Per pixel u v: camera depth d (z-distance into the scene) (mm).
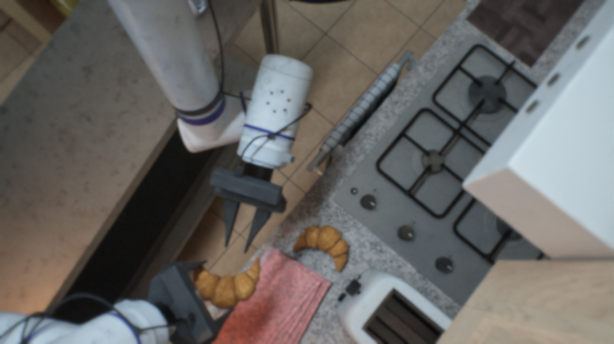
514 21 1225
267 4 1302
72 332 599
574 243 382
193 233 1995
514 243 1103
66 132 1103
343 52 2175
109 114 1115
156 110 1120
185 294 701
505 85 1181
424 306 894
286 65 791
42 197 1072
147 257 1749
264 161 804
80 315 1680
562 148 357
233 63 1990
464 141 1152
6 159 1087
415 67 1194
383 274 921
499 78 1143
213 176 783
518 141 377
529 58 1206
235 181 778
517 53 1208
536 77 1197
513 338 411
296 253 1095
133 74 1136
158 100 1125
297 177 2054
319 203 1119
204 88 767
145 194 1770
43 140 1098
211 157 1823
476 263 1095
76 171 1086
